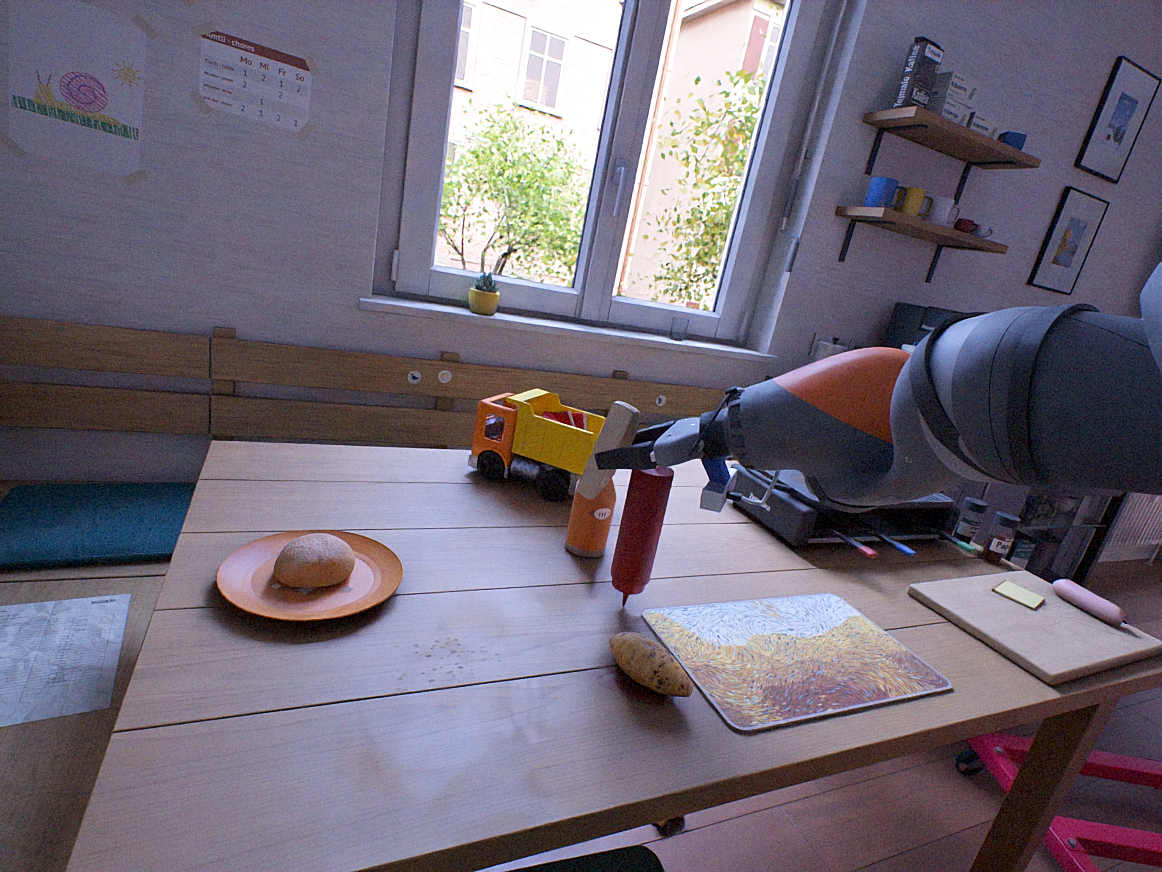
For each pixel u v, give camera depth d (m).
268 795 0.491
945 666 0.871
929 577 1.157
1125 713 2.234
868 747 0.686
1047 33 2.167
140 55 1.248
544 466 1.165
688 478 1.426
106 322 1.381
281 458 1.096
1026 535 2.879
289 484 1.007
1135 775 1.735
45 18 1.176
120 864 0.423
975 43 2.059
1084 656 0.938
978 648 0.938
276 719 0.562
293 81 1.362
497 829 0.502
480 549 0.928
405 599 0.773
